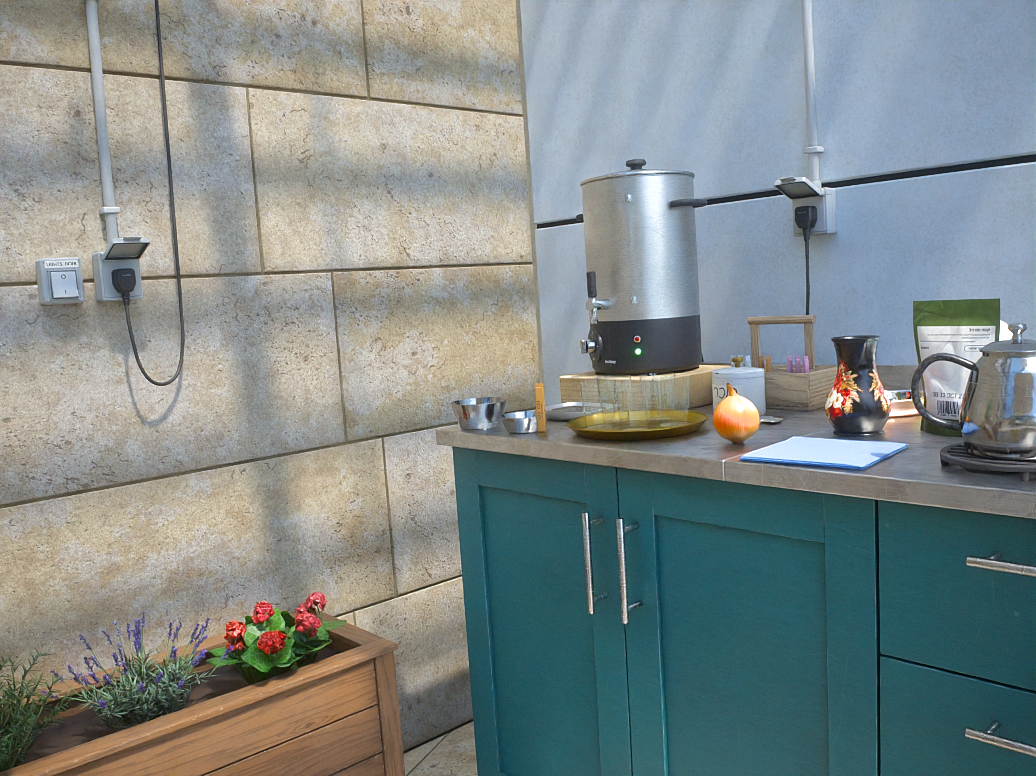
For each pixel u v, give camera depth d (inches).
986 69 61.75
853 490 43.77
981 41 61.74
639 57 83.87
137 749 56.56
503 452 62.86
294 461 78.81
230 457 74.76
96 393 67.26
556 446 58.85
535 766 66.45
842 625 46.13
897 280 68.44
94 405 67.18
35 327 64.18
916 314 53.10
